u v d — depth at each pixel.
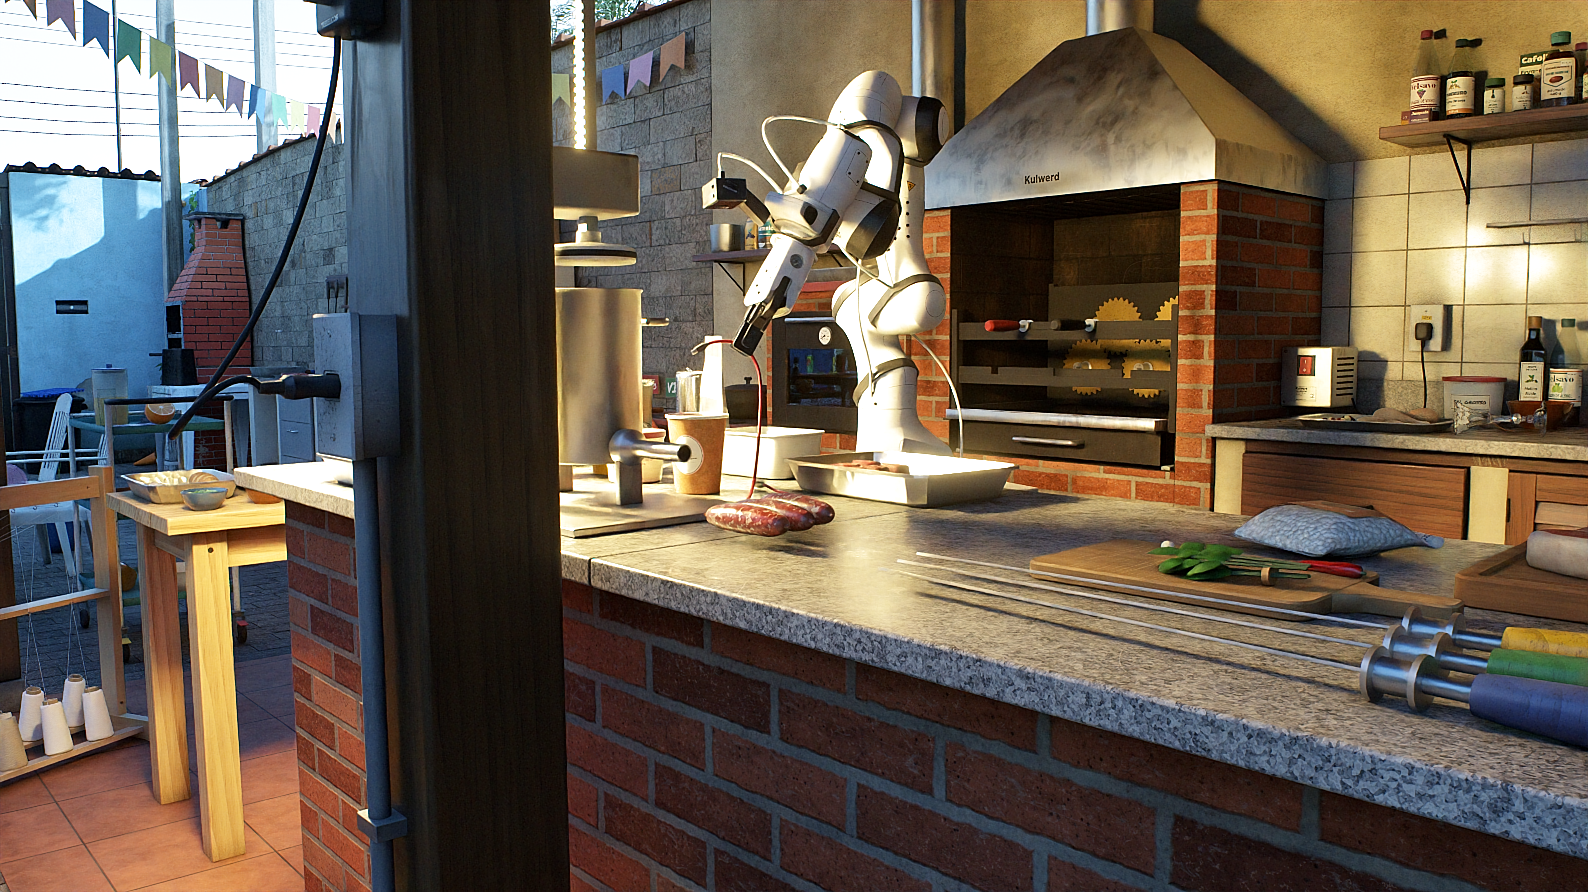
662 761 1.234
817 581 1.065
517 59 1.017
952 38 4.113
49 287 10.370
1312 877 0.719
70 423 4.488
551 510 1.070
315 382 0.977
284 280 9.502
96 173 10.513
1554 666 0.675
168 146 10.591
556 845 1.096
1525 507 2.428
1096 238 3.758
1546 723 0.618
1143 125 3.043
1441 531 2.557
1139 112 3.076
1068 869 0.856
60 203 10.381
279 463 8.176
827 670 1.035
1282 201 3.130
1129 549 1.126
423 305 0.975
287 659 4.136
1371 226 3.210
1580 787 0.561
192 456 9.109
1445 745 0.624
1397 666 0.686
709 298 5.408
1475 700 0.647
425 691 1.002
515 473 1.043
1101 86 3.224
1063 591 0.937
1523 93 2.781
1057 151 3.215
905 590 1.025
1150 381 3.089
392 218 0.985
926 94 4.102
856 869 1.024
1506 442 2.426
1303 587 0.949
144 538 2.761
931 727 0.948
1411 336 3.112
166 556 2.797
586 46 1.495
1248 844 0.750
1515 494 2.441
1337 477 2.721
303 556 1.993
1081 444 3.225
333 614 1.906
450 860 1.024
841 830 1.035
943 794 0.943
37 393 9.761
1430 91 3.001
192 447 9.109
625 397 1.504
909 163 2.141
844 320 2.252
